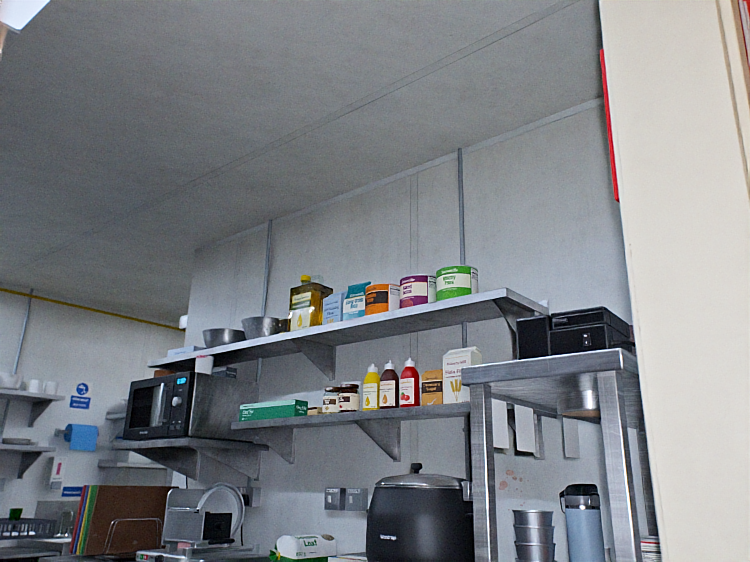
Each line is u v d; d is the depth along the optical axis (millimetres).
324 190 3072
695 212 858
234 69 2210
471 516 1681
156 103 2416
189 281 4459
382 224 2880
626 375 1054
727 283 811
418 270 2672
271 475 2931
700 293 828
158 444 2804
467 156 2658
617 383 1016
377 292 2487
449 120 2478
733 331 793
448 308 2254
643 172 919
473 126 2515
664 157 905
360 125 2524
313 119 2491
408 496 1701
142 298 4880
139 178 2999
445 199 2675
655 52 956
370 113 2444
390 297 2478
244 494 2915
